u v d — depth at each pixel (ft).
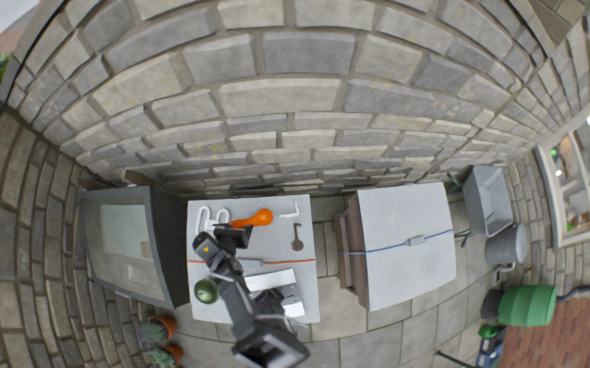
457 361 2.260
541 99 0.970
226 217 2.349
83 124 1.444
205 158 2.968
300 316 1.984
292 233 2.357
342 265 3.649
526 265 2.726
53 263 1.060
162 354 2.805
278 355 0.794
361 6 0.956
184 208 3.104
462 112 2.052
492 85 1.377
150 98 1.534
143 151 2.507
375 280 2.141
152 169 3.039
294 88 1.812
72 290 1.329
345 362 3.690
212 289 1.846
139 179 2.219
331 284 4.629
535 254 2.360
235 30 1.158
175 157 2.738
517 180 3.872
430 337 3.735
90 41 0.587
